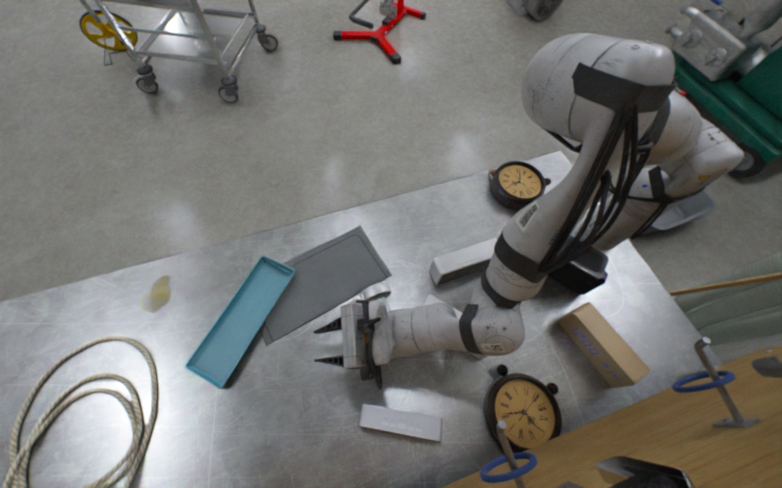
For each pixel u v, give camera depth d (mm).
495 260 430
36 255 1709
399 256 789
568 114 305
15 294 1610
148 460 592
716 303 878
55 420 618
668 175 599
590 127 295
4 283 1635
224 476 583
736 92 1985
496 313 454
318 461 595
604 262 668
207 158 2030
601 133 290
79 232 1776
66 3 2794
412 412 634
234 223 1818
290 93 2318
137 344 676
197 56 2079
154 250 1733
